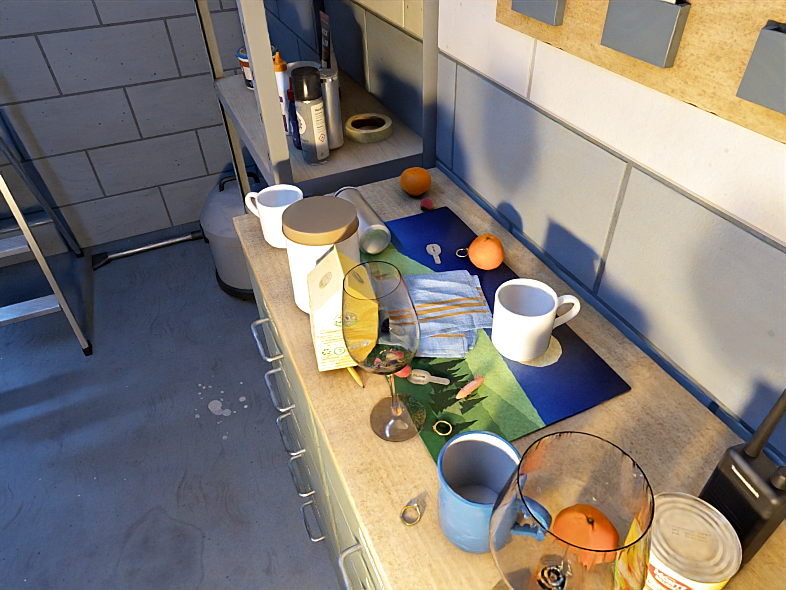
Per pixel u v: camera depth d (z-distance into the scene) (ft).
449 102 3.576
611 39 2.131
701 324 2.221
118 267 8.073
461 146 3.594
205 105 7.979
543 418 2.216
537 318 2.255
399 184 3.722
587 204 2.634
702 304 2.188
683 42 1.911
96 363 6.622
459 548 1.833
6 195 5.768
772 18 1.634
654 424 2.196
